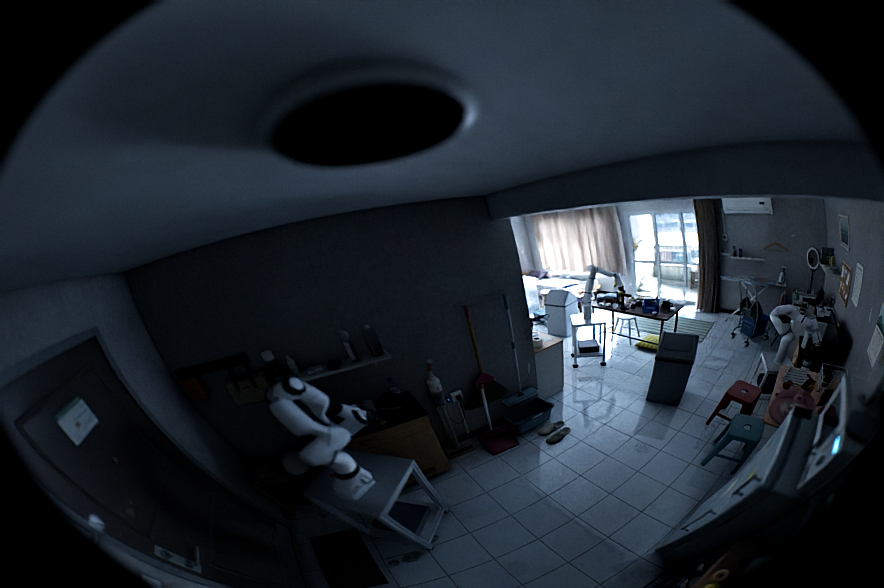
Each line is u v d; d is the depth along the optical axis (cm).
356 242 154.3
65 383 33.1
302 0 6.4
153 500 37.9
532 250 710.2
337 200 107.1
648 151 70.8
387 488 92.8
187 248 108.8
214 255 121.3
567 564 66.6
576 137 58.8
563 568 64.1
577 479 141.3
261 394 132.6
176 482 60.6
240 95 18.7
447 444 208.7
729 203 245.1
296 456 139.8
